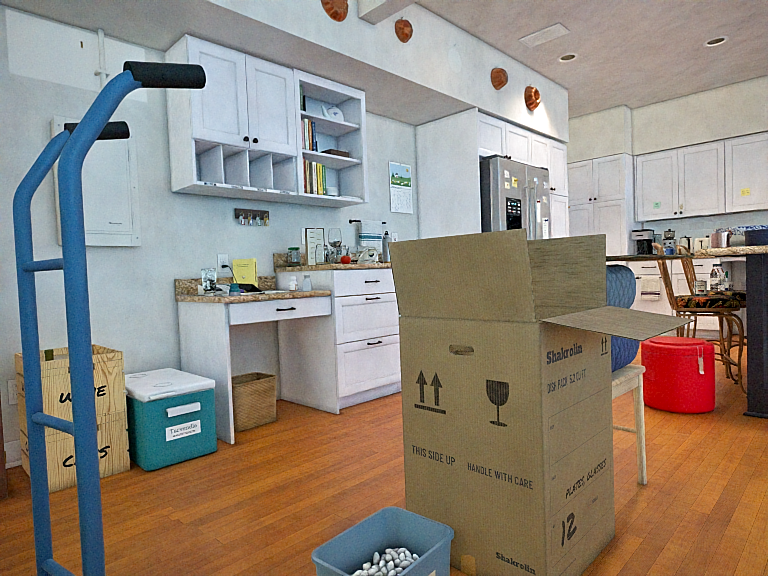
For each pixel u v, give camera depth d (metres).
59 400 1.985
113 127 0.912
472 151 3.957
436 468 1.388
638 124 5.819
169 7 2.335
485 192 3.939
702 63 4.593
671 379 2.689
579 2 3.449
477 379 1.272
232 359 3.090
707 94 5.316
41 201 2.369
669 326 1.174
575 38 3.991
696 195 5.462
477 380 1.272
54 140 0.850
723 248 2.636
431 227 4.301
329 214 3.661
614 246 5.853
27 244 0.821
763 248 2.500
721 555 1.373
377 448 2.323
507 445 1.218
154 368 2.747
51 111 2.399
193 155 2.605
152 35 2.593
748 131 5.080
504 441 1.224
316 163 3.243
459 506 1.335
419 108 3.908
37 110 2.358
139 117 2.693
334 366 2.915
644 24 3.802
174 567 1.418
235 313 2.456
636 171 5.891
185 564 1.431
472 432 1.292
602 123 5.868
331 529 1.596
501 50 4.157
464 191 4.033
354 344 2.992
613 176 5.818
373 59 3.078
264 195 3.052
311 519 1.667
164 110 2.790
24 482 2.080
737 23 3.844
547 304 1.604
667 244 5.594
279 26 2.577
